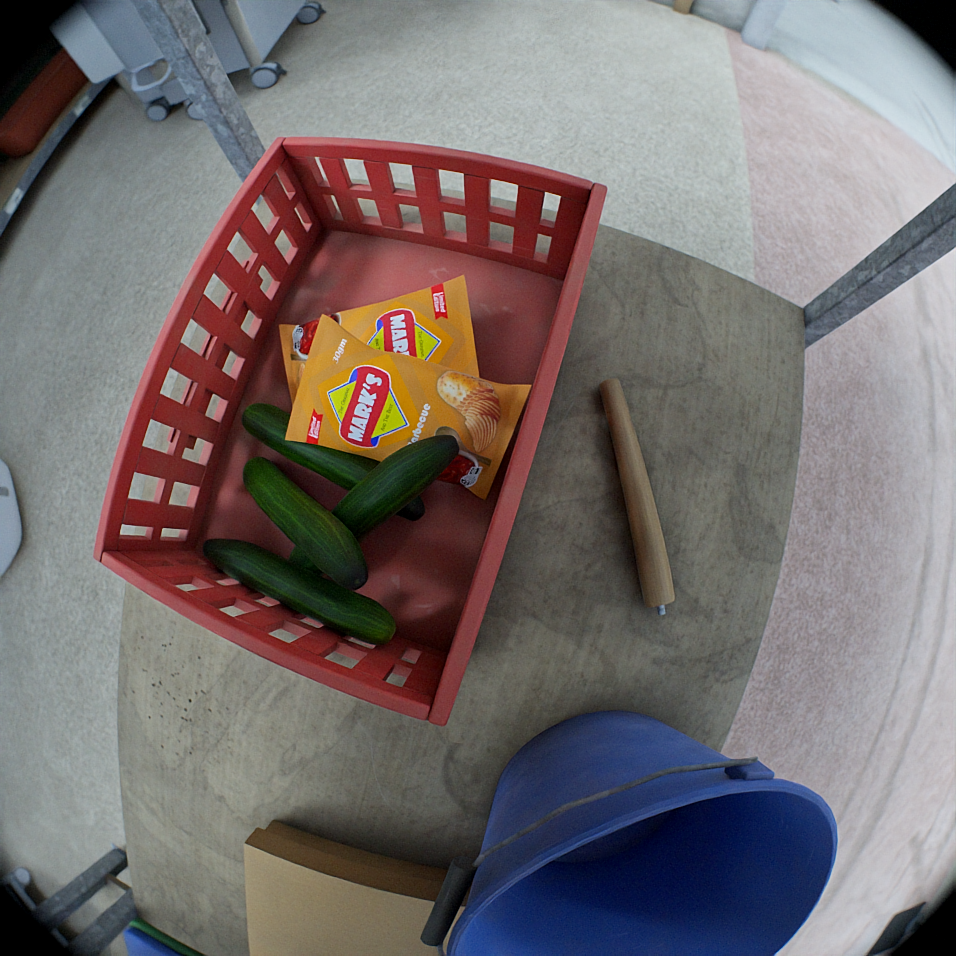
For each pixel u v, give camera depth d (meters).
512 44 0.787
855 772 0.592
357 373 0.372
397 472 0.367
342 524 0.361
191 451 0.469
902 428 0.673
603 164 0.731
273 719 0.436
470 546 0.444
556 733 0.403
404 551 0.444
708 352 0.479
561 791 0.270
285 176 0.369
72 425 0.682
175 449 0.368
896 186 0.759
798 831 0.223
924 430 0.672
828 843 0.186
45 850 0.553
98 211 0.748
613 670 0.442
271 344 0.468
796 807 0.223
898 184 0.761
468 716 0.438
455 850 0.417
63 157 0.796
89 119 0.817
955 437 0.671
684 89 0.771
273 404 0.461
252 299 0.412
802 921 0.172
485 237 0.435
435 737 0.435
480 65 0.774
